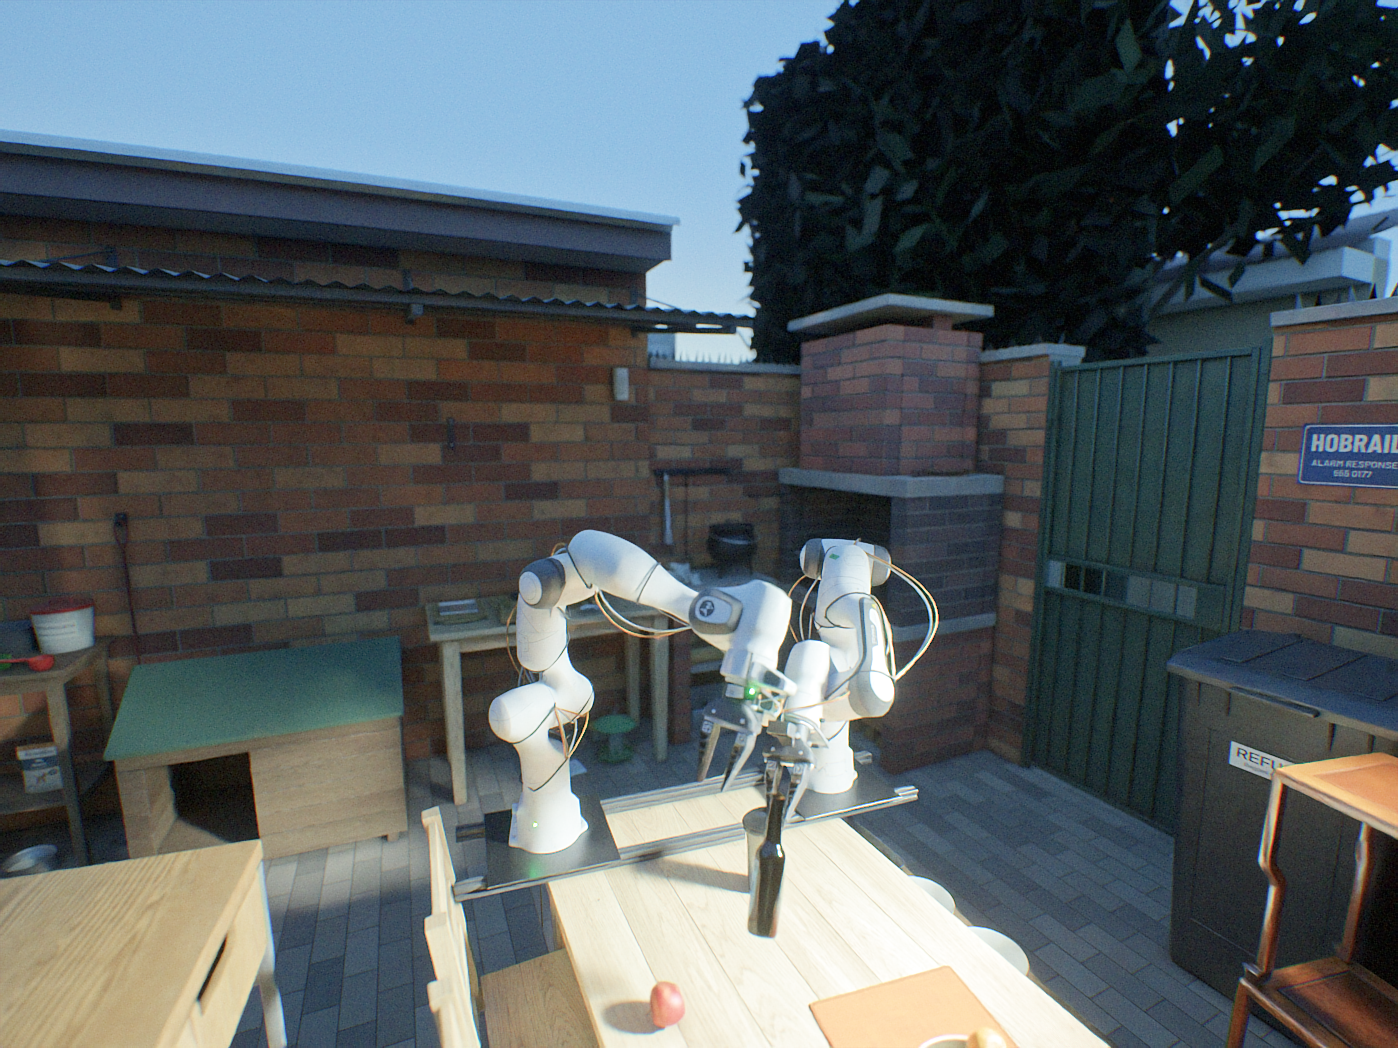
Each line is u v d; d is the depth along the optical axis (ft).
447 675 9.550
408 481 10.650
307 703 8.471
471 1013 3.734
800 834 5.296
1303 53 9.542
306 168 8.233
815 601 12.341
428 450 10.716
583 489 11.896
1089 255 11.337
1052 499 10.169
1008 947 4.915
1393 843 5.071
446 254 10.441
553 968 5.009
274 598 10.071
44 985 2.721
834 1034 3.471
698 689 13.216
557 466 11.643
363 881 8.128
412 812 9.669
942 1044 3.157
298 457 9.947
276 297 7.847
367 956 6.925
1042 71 11.816
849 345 11.176
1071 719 10.138
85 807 9.345
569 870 4.677
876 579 5.114
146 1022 2.563
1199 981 6.511
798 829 5.365
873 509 13.552
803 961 3.990
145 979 2.776
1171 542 8.628
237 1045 5.834
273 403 9.717
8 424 8.457
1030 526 10.526
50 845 8.700
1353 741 5.174
